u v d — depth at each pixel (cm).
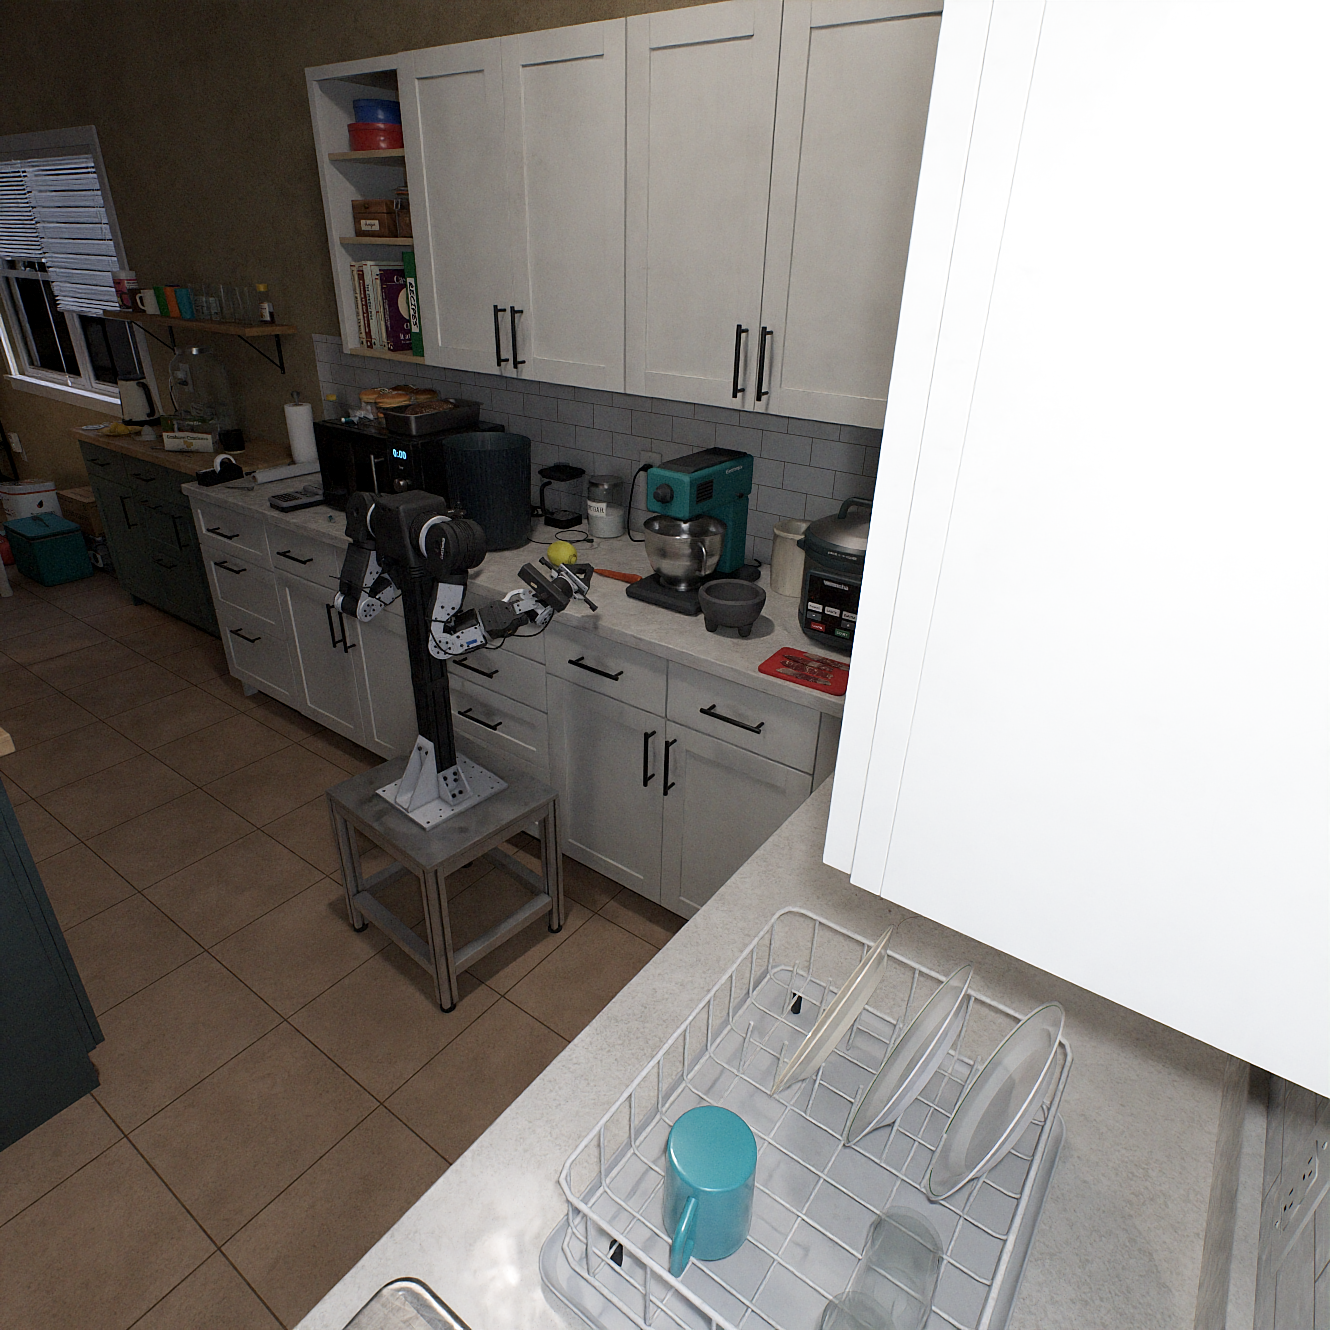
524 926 220.9
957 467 37.3
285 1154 175.3
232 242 341.3
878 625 42.7
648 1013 99.3
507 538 243.1
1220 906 37.2
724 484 209.0
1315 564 30.9
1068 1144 85.8
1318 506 30.2
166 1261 156.5
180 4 308.8
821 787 142.0
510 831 204.5
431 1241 76.0
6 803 156.9
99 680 359.1
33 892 165.0
